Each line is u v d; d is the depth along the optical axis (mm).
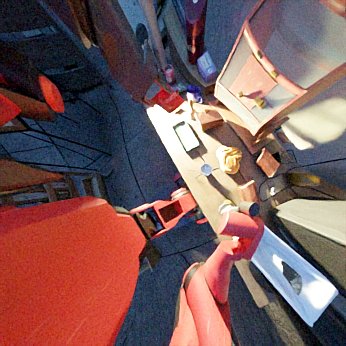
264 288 434
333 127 432
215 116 503
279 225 420
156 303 1136
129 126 1581
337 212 354
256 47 295
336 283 385
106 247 153
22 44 1571
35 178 169
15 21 1503
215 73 517
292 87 261
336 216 341
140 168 1422
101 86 1861
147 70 185
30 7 1471
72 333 126
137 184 1399
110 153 1563
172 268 1159
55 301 120
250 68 305
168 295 1127
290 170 497
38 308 116
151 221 472
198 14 493
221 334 201
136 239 239
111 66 187
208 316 208
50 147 1750
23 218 131
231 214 225
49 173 178
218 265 216
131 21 825
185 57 602
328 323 984
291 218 354
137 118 1583
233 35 576
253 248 191
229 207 370
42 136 1794
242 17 538
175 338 206
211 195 546
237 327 1026
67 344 125
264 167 460
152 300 1147
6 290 111
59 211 141
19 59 248
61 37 1554
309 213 359
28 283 115
